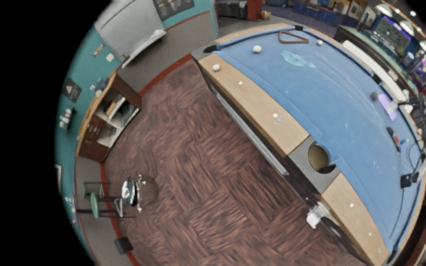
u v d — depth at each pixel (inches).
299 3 119.20
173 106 57.23
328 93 21.59
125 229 30.37
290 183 31.09
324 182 14.41
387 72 41.17
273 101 18.58
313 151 24.00
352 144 17.93
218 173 45.67
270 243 36.38
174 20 36.41
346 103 20.91
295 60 25.17
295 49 27.35
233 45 28.23
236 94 19.14
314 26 107.37
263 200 42.36
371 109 20.80
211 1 38.07
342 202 13.38
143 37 29.72
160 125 53.43
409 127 19.13
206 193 42.98
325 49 28.86
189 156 47.86
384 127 19.26
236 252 34.82
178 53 62.07
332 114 19.87
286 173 26.71
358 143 17.98
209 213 40.33
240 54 26.08
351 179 14.42
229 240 36.71
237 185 44.23
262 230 38.39
